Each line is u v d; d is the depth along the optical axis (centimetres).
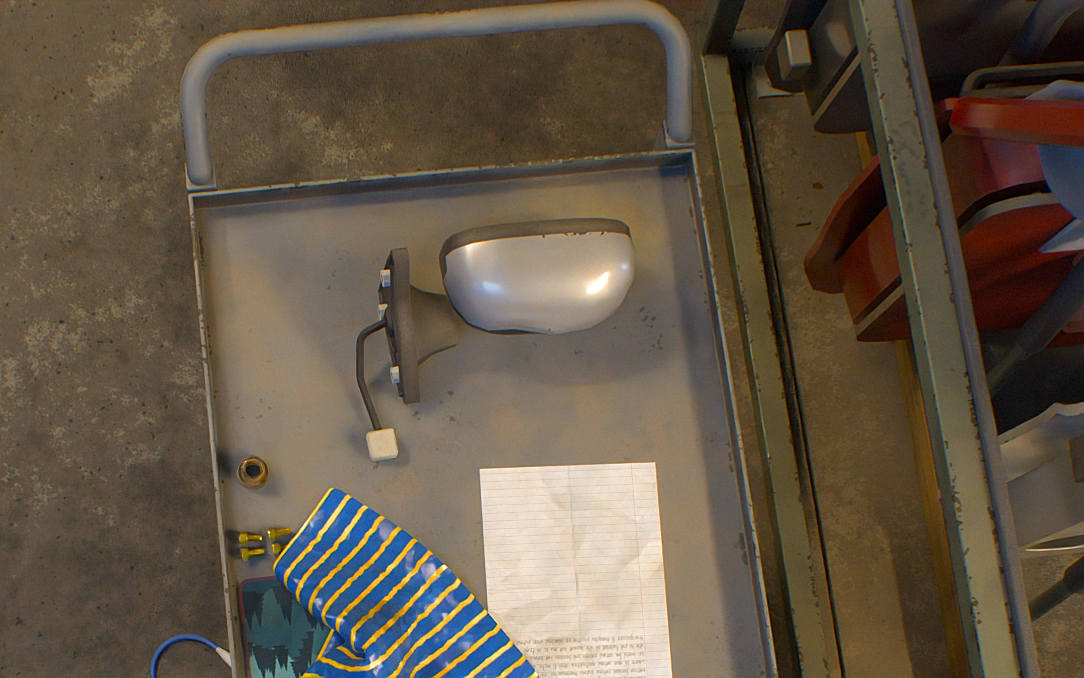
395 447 192.0
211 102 294.8
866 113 272.2
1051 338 241.4
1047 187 214.6
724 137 289.6
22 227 290.2
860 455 284.2
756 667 189.5
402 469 193.2
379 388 195.0
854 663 277.7
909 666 277.7
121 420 284.1
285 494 192.6
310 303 196.8
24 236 289.9
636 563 191.5
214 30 297.3
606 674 189.1
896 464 283.9
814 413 285.4
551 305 187.5
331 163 292.8
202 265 197.5
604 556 191.6
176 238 290.1
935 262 207.1
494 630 189.0
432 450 193.7
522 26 189.8
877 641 278.4
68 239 289.9
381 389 194.9
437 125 294.3
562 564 191.4
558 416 194.6
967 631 201.4
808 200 292.5
